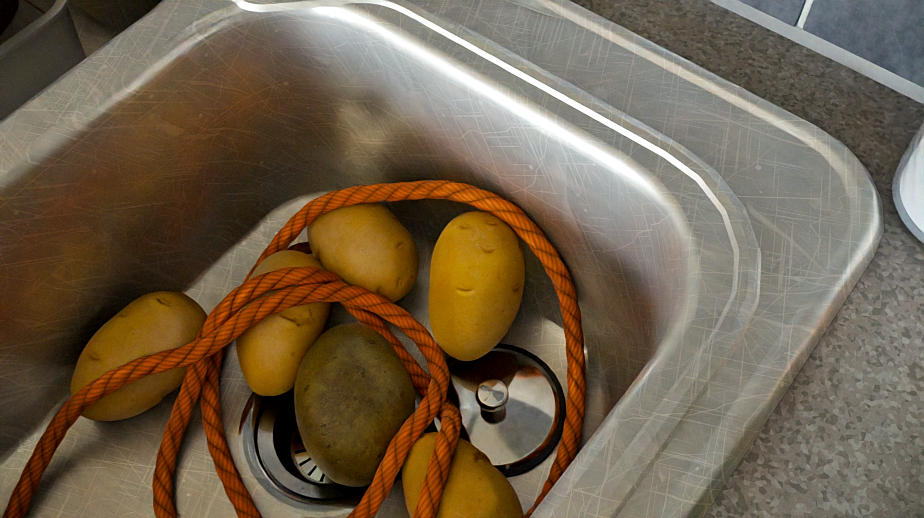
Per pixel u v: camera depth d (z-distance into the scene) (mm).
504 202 520
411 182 555
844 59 476
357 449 495
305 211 580
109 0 715
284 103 573
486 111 483
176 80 508
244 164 591
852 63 474
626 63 477
